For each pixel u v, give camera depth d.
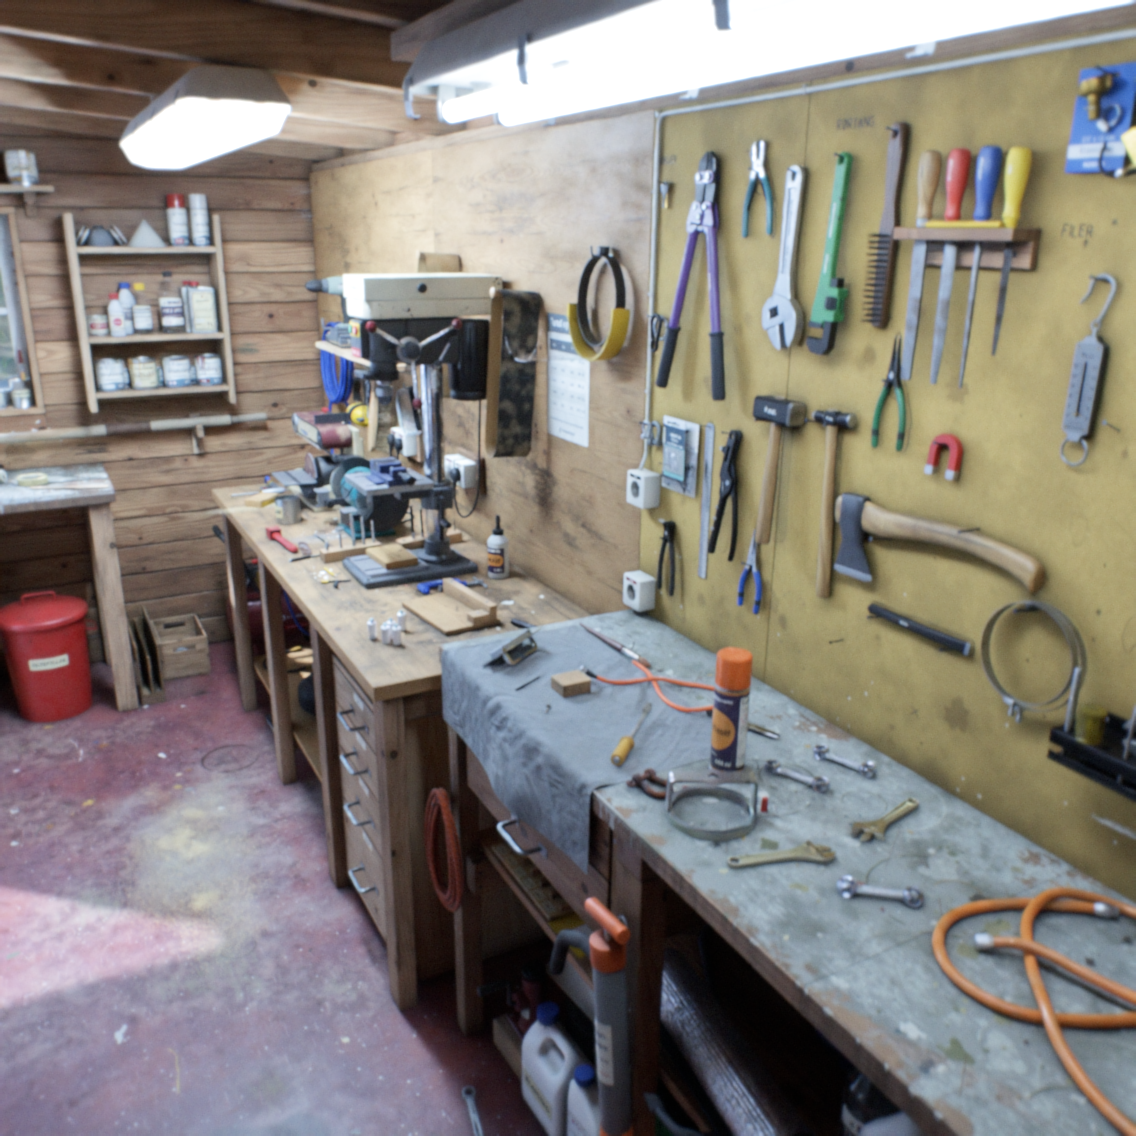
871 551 1.623
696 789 1.530
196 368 4.042
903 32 0.858
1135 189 1.160
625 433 2.244
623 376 2.217
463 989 2.294
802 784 1.567
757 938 1.221
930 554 1.514
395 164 3.273
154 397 4.134
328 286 3.588
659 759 1.636
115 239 3.816
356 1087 2.193
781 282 1.686
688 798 1.525
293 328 4.337
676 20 1.045
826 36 0.935
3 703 3.961
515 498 2.815
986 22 0.791
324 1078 2.216
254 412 4.361
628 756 1.645
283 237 4.210
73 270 3.692
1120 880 1.306
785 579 1.825
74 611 3.774
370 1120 2.111
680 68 1.137
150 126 2.501
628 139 2.067
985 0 0.783
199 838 3.090
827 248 1.573
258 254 4.183
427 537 2.831
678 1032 1.571
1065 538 1.308
